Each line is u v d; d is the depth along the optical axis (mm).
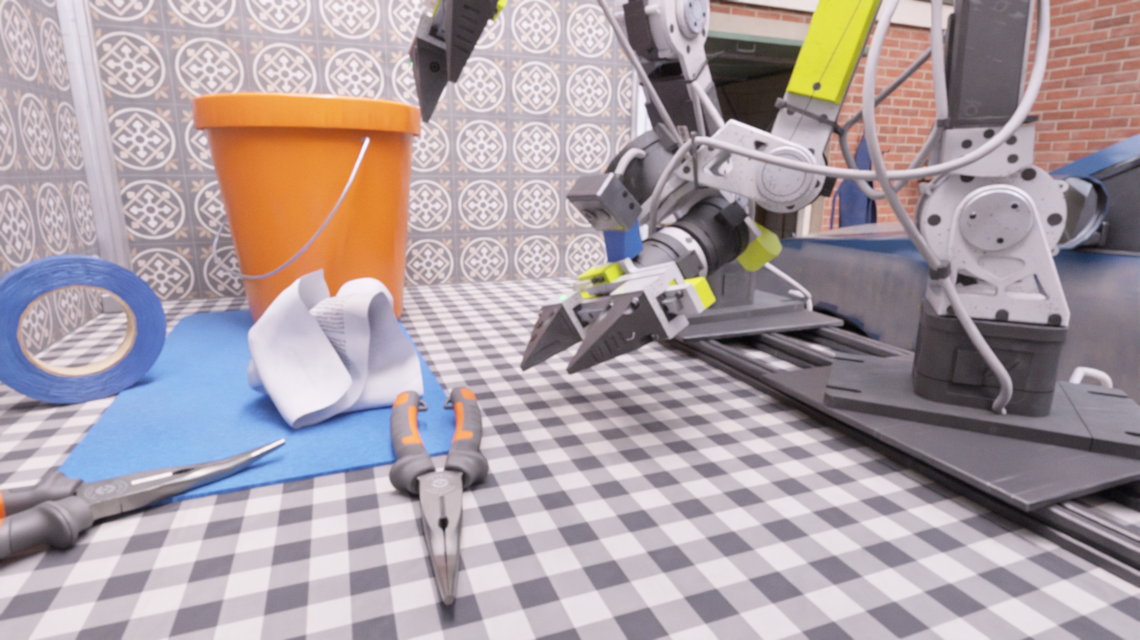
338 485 397
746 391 571
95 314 831
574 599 293
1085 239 1090
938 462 382
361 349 490
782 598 295
